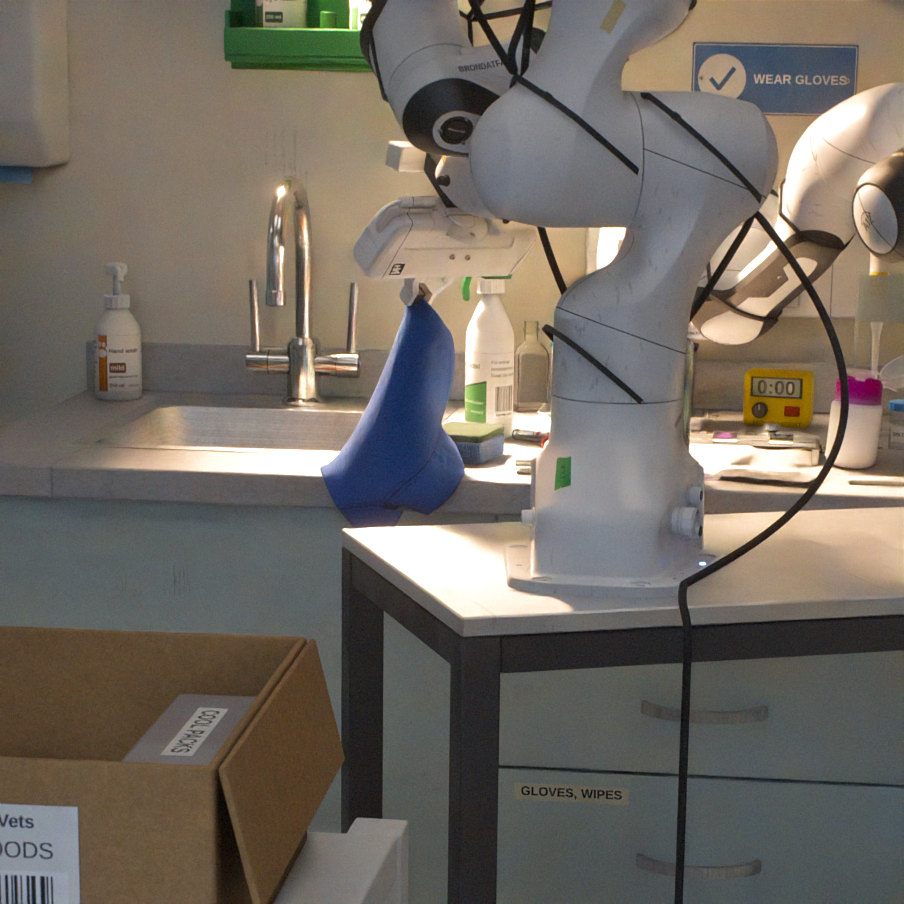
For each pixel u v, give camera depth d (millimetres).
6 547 2855
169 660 1618
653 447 2161
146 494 2778
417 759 2857
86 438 2958
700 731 2807
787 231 2760
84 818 1334
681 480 2173
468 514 2785
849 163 2652
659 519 2118
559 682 2813
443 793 2863
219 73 3277
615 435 2159
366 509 2724
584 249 3275
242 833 1332
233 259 3331
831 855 2823
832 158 2668
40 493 2792
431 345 2714
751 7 3181
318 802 1525
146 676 1622
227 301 3345
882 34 3170
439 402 2749
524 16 2101
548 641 2041
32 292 3373
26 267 3366
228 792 1327
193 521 2823
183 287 3347
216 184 3311
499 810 2855
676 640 2073
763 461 2891
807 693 2783
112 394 3261
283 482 2757
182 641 1614
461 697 2030
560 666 2049
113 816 1333
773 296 2845
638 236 2167
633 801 2835
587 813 2844
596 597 2094
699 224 2136
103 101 3303
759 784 2813
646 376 2156
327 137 3280
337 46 3164
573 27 2105
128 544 2838
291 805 1454
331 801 2880
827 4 3170
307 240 3202
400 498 2703
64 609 2864
